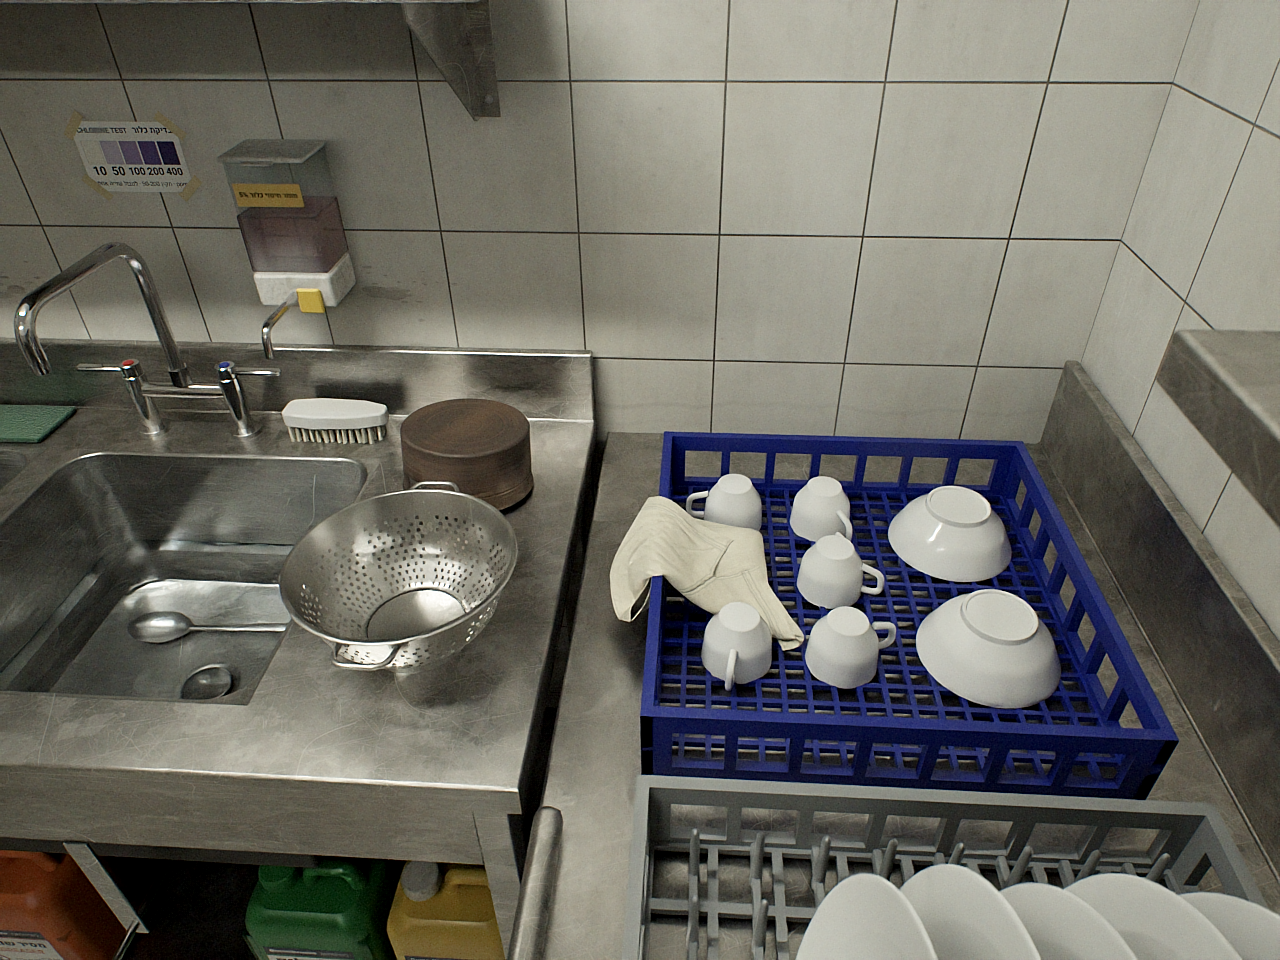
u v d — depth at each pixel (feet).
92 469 4.358
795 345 4.281
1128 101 3.529
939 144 3.676
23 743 2.912
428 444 3.716
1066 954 1.786
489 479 3.746
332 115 3.769
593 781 2.883
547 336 4.341
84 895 4.224
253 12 3.545
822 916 2.081
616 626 3.459
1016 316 4.114
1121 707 2.931
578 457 4.253
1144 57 3.431
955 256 3.960
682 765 2.846
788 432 4.587
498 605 3.423
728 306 4.181
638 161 3.800
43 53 3.694
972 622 3.106
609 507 4.086
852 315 4.166
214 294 4.323
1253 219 2.941
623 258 4.071
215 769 2.822
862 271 4.032
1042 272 3.978
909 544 3.674
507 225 4.012
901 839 2.626
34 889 4.023
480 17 3.484
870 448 3.951
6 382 4.613
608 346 4.352
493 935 3.859
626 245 4.032
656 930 2.484
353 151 3.855
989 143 3.660
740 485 3.785
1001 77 3.507
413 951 3.929
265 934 3.932
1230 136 3.083
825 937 2.060
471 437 3.792
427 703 3.032
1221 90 3.145
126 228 4.144
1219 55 3.164
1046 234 3.873
